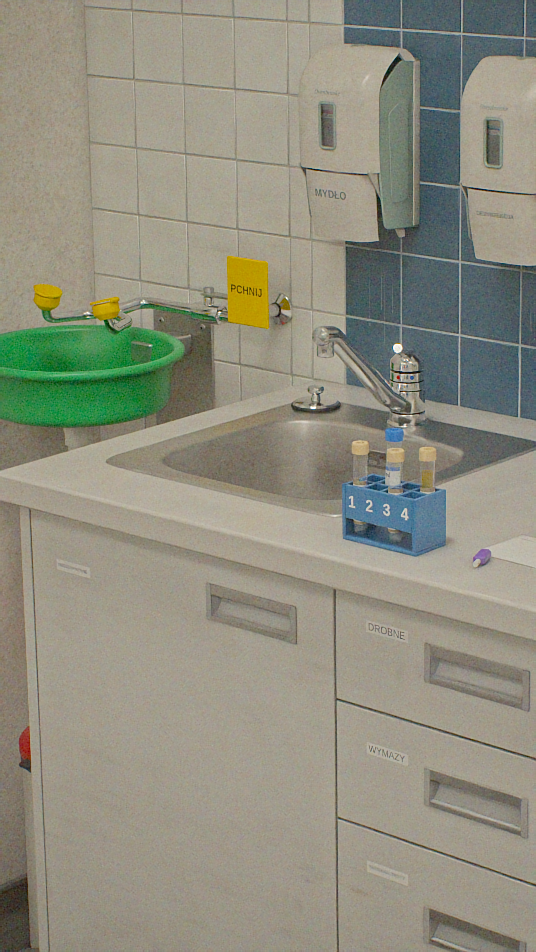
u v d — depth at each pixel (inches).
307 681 109.42
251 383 138.96
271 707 111.33
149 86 139.20
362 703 107.44
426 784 105.79
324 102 124.98
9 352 138.68
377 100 123.87
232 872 115.54
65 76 141.21
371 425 125.48
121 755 119.07
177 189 139.52
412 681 105.16
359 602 106.23
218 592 111.89
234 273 132.49
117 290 144.65
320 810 110.66
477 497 112.94
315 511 110.76
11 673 146.34
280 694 110.75
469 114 119.18
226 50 134.67
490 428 124.89
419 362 123.83
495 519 109.55
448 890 106.44
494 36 122.49
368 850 109.18
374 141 124.40
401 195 126.64
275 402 130.78
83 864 122.86
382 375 132.25
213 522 109.74
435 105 125.82
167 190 140.07
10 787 147.98
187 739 115.62
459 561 103.75
